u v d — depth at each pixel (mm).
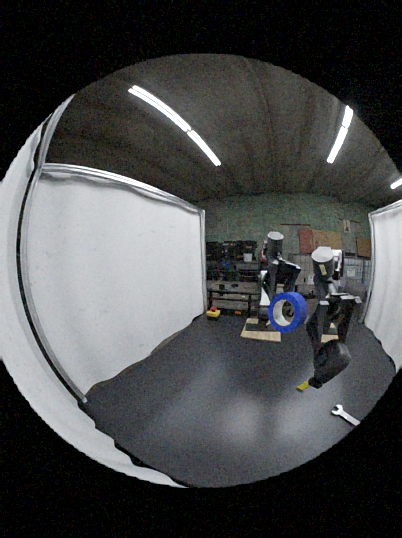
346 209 2518
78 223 271
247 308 1714
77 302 279
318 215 3159
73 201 237
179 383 370
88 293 318
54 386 75
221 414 237
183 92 548
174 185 3497
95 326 327
